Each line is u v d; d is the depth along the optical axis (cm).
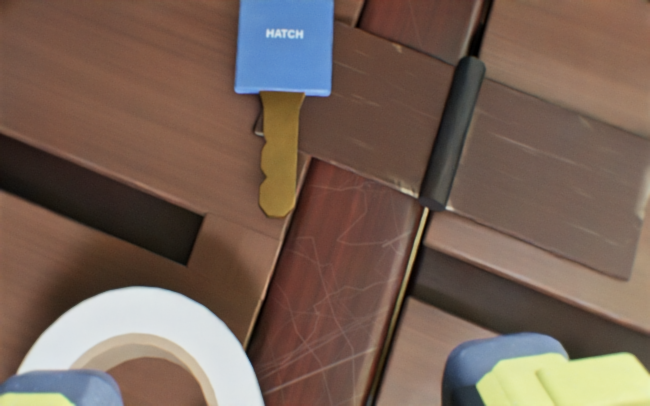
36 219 21.4
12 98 22.2
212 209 21.5
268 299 20.9
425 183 21.0
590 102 22.2
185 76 22.4
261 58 22.0
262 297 20.9
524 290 21.3
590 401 8.4
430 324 20.6
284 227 21.4
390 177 21.4
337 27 22.5
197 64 22.5
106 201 21.9
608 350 20.9
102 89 22.3
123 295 19.4
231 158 21.8
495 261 21.1
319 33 22.2
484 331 20.6
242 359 19.0
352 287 20.8
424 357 20.4
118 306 19.3
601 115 22.1
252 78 21.9
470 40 22.8
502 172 21.5
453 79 22.0
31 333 20.6
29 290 20.9
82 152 21.8
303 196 21.6
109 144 21.9
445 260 21.5
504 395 8.8
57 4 22.9
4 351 20.5
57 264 21.1
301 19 22.3
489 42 22.6
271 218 21.4
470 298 21.2
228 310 20.8
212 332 19.1
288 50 22.1
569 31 22.7
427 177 21.1
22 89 22.3
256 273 21.1
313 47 22.1
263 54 22.0
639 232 21.1
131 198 21.9
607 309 20.8
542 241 21.0
